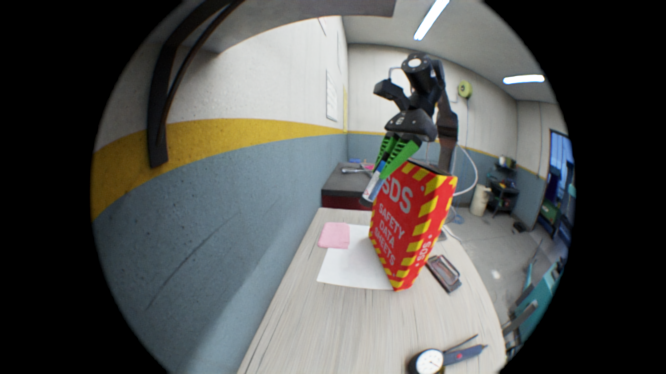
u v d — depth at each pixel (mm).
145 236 58
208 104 126
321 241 513
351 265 424
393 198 360
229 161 188
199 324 92
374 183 281
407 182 295
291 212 437
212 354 79
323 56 582
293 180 438
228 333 137
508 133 1577
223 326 134
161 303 50
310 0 51
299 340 210
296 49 309
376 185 280
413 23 868
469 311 195
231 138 185
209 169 152
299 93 400
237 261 207
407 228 295
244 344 162
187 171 118
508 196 2035
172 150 92
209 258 148
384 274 383
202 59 83
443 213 231
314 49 444
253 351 161
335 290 343
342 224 607
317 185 720
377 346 192
